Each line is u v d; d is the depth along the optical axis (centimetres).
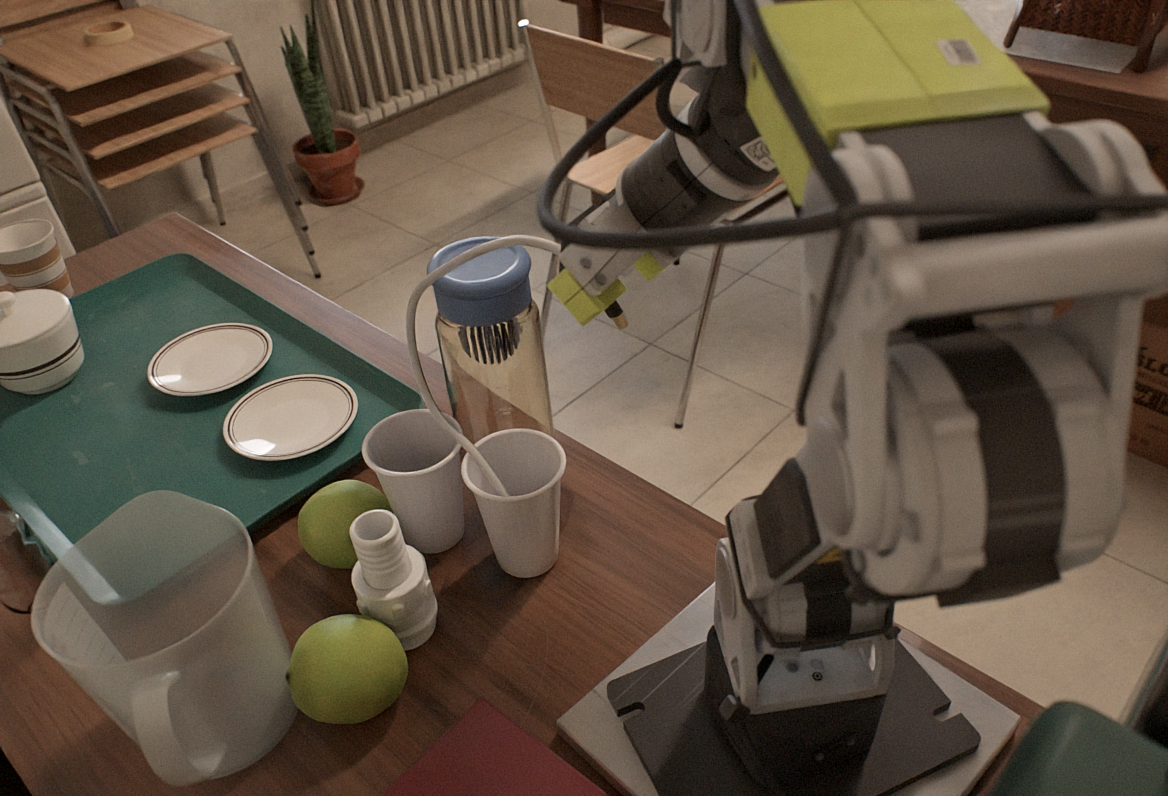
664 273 241.9
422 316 233.1
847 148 25.2
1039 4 145.1
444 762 50.2
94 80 188.3
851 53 28.1
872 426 24.5
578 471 73.3
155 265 99.6
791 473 34.4
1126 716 31.2
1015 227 23.2
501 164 299.4
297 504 72.4
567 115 327.4
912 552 24.9
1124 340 24.4
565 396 204.7
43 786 55.1
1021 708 55.2
